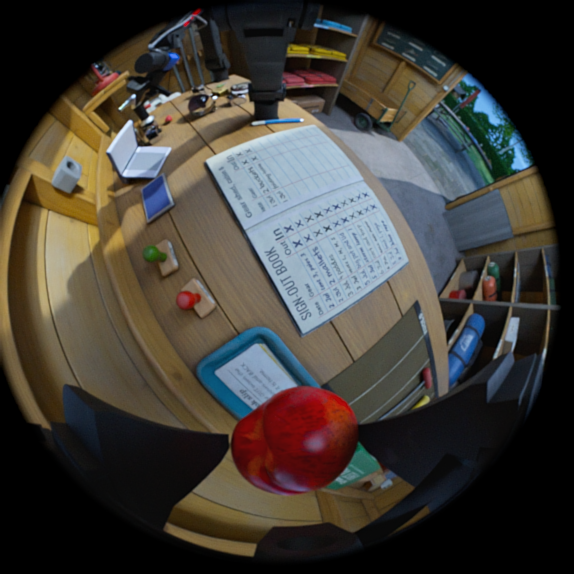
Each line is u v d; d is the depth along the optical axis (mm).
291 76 638
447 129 1470
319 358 281
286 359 255
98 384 122
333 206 275
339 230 274
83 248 199
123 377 182
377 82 697
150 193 259
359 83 831
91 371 122
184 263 274
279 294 277
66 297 127
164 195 261
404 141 1286
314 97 1023
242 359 266
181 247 274
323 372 281
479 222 797
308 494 236
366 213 277
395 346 286
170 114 273
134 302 228
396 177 1246
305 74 646
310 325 272
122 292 207
